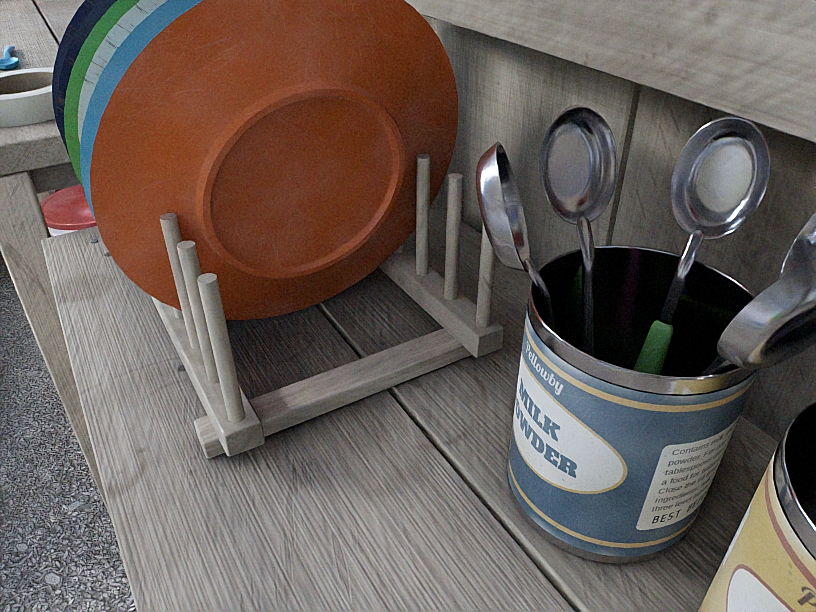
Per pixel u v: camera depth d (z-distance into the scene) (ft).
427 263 1.556
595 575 1.030
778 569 0.679
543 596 1.002
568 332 1.174
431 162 1.483
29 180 1.948
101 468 1.213
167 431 1.295
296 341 1.538
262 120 1.141
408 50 1.251
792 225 1.319
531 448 1.023
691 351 1.114
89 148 1.188
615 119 1.644
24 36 3.100
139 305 1.663
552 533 1.058
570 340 1.187
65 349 2.275
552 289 1.088
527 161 1.998
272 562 1.052
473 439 1.278
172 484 1.184
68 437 5.013
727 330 0.702
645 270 1.103
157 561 1.050
